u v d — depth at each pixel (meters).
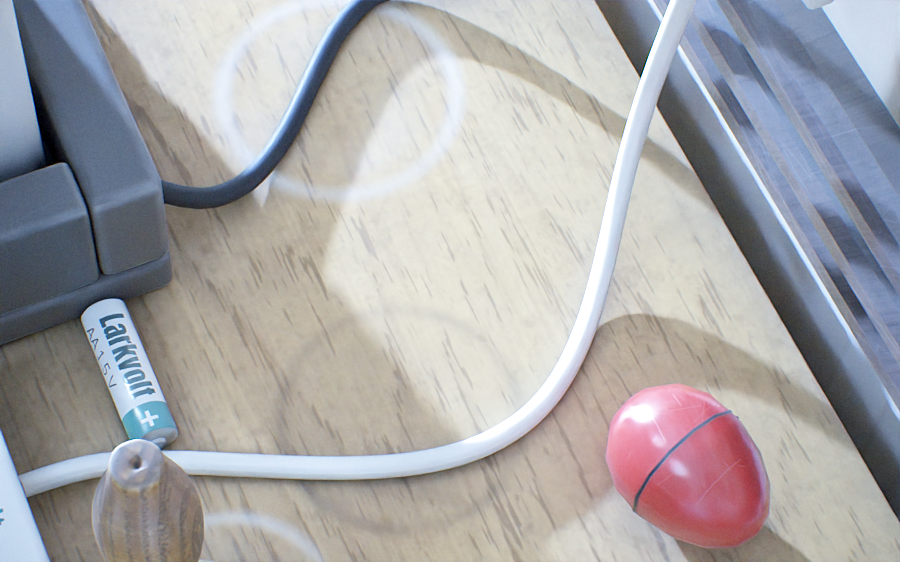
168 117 0.704
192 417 0.651
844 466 0.654
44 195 0.612
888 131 0.614
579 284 0.681
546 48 0.726
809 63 0.625
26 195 0.611
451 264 0.682
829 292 0.646
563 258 0.686
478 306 0.675
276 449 0.647
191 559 0.496
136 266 0.651
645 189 0.700
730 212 0.755
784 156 0.639
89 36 0.640
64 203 0.611
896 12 0.593
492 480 0.646
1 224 0.606
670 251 0.689
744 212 0.743
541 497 0.644
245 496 0.639
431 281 0.679
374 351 0.665
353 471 0.638
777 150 0.642
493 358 0.666
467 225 0.690
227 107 0.708
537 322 0.673
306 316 0.670
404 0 0.733
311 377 0.660
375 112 0.710
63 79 0.632
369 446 0.649
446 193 0.695
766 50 0.632
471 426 0.654
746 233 0.748
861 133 0.613
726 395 0.664
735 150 0.732
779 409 0.663
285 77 0.715
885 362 0.627
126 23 0.722
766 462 0.653
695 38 0.680
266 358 0.662
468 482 0.645
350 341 0.667
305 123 0.706
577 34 0.730
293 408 0.654
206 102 0.708
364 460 0.639
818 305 0.711
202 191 0.677
